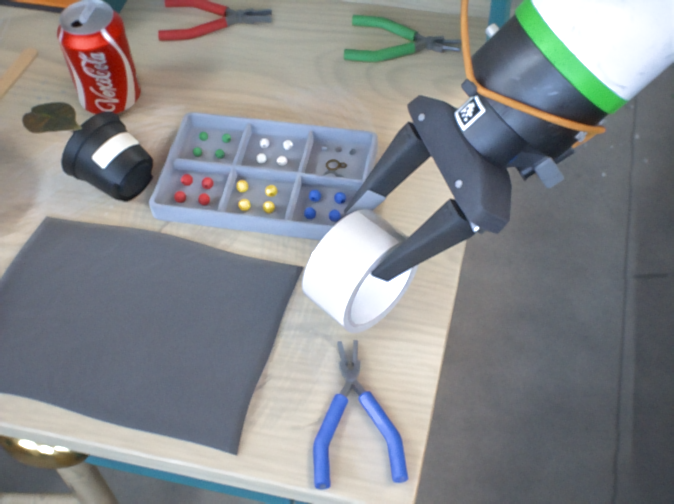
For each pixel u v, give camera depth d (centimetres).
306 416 73.9
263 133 92.8
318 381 75.8
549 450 152.7
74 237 85.6
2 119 96.3
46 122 86.2
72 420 74.4
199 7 105.9
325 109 95.6
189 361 76.9
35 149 93.4
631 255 176.8
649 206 184.2
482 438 154.4
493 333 167.1
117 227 86.3
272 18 105.1
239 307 80.2
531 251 178.2
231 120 92.3
